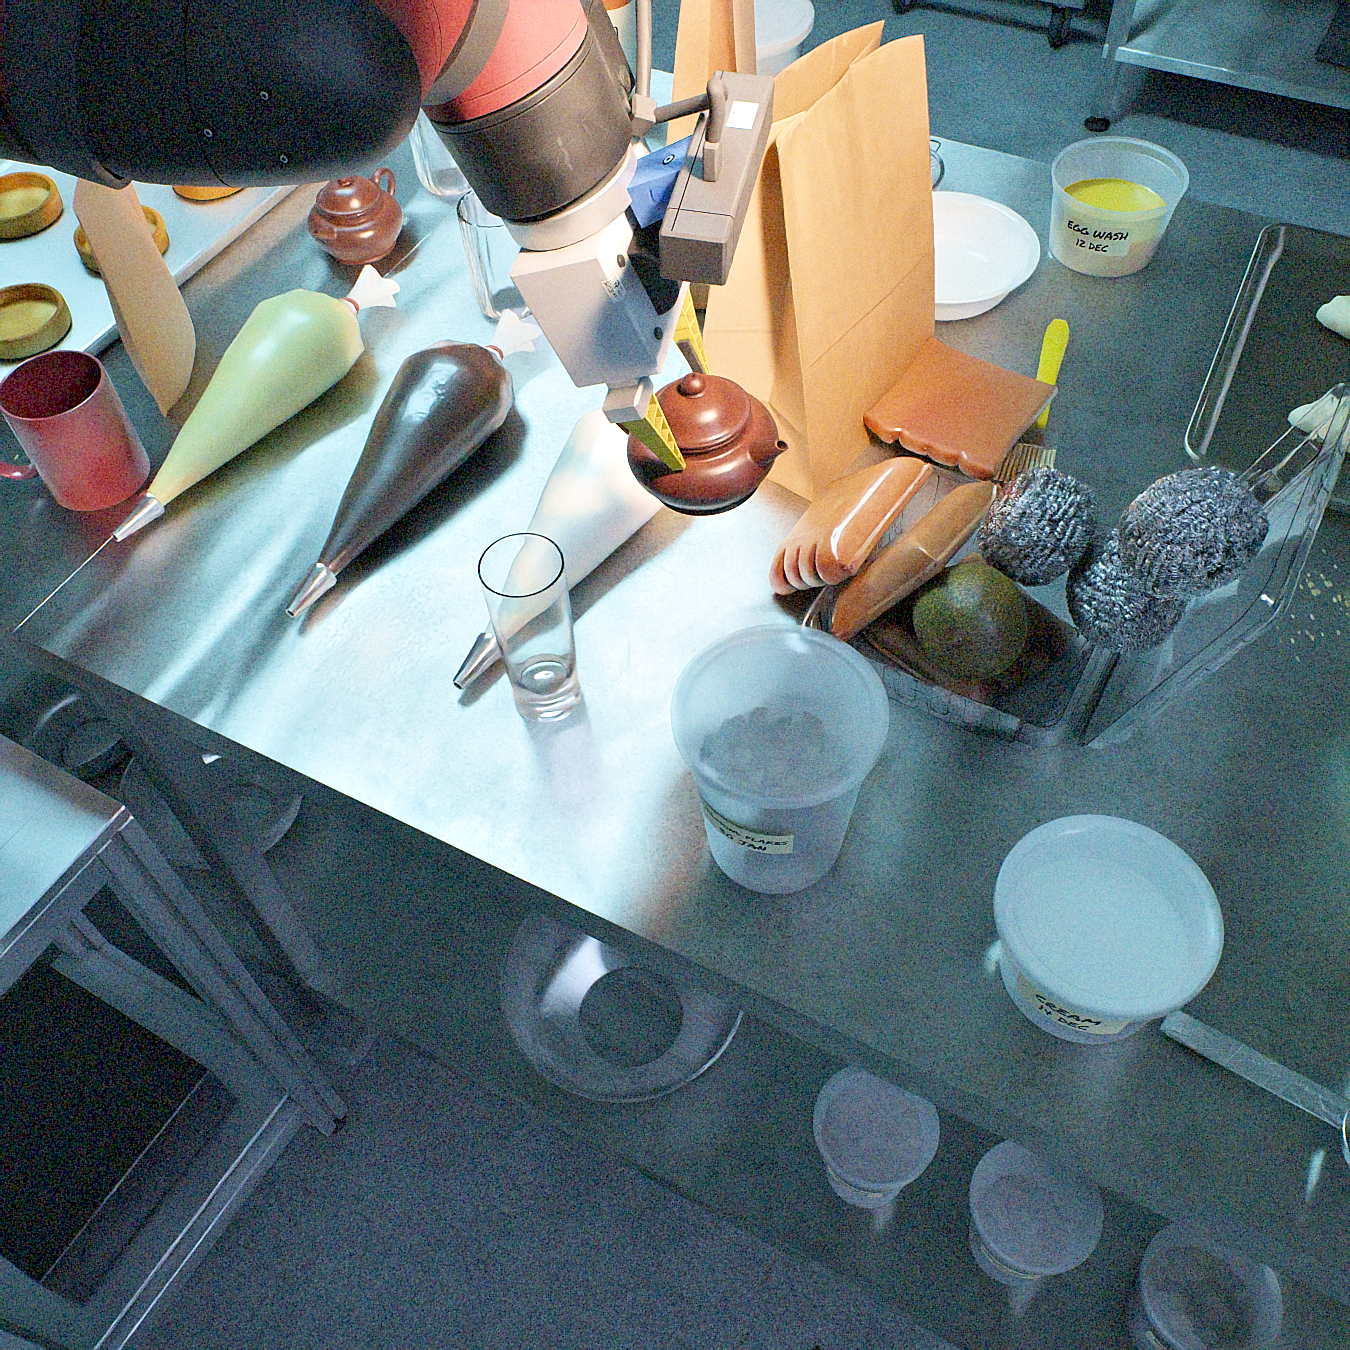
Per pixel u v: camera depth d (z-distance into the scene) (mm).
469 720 900
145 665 942
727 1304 1495
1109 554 820
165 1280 1406
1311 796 835
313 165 454
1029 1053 743
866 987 771
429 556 994
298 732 900
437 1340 1485
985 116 2956
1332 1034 742
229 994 1284
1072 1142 712
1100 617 811
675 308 667
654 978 1503
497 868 832
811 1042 789
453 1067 1460
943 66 3093
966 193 1248
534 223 603
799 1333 1473
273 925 1411
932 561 818
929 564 821
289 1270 1537
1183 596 771
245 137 439
